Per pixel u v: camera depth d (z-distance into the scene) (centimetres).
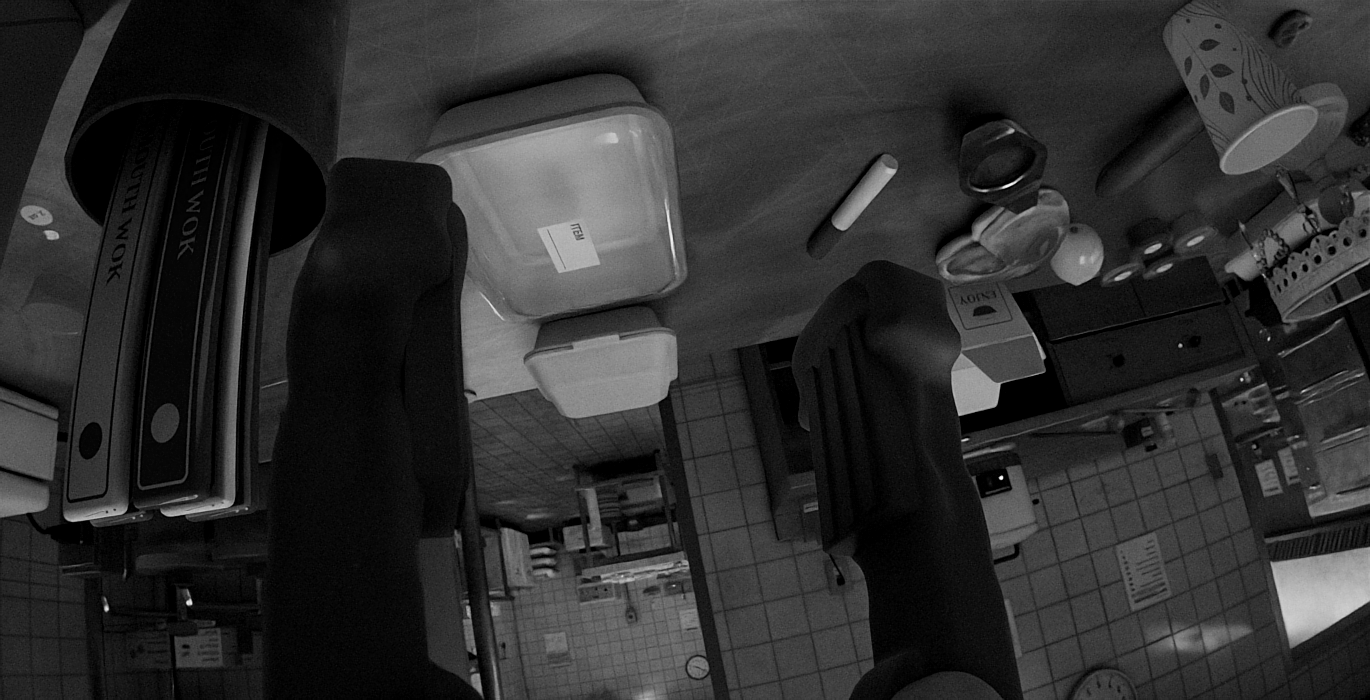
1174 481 244.0
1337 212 45.7
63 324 44.0
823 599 240.3
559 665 779.3
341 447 5.7
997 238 57.9
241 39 17.2
